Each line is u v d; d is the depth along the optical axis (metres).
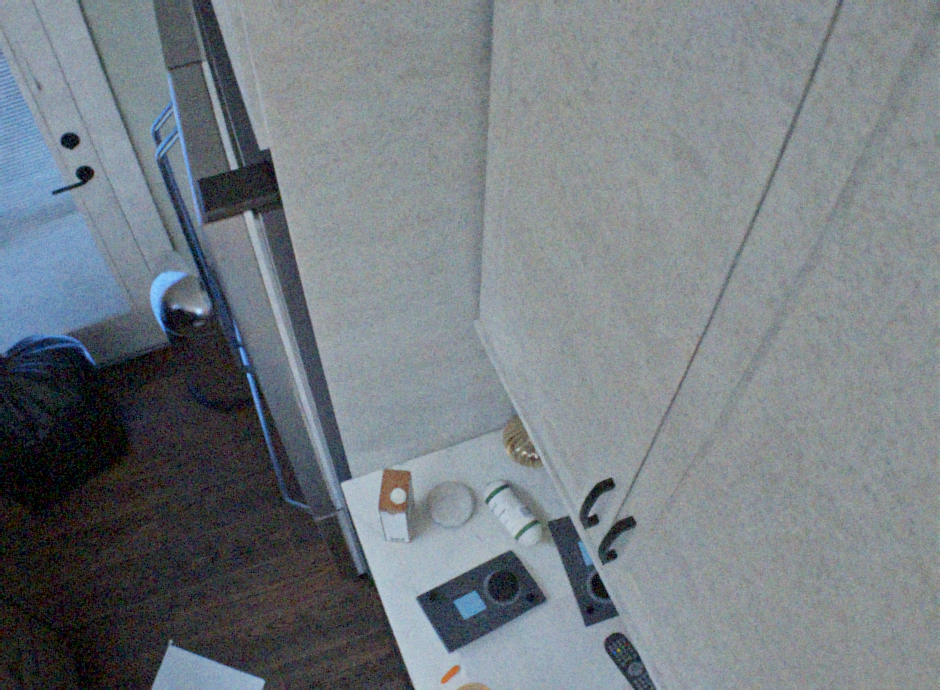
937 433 0.428
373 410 1.533
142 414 2.873
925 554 0.464
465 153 1.064
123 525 2.604
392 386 1.488
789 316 0.544
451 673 1.474
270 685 2.303
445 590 1.540
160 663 2.326
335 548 2.159
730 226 0.566
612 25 0.642
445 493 1.687
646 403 0.814
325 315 1.236
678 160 0.620
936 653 0.473
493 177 1.058
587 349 0.953
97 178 2.292
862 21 0.373
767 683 0.737
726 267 0.590
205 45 1.354
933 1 0.324
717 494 0.737
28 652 1.881
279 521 2.633
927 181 0.379
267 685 2.302
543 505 1.705
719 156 0.549
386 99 0.935
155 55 2.036
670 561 0.899
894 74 0.366
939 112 0.355
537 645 1.520
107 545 2.557
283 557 2.557
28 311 2.631
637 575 1.023
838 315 0.490
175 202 1.455
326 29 0.820
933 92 0.354
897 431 0.464
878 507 0.502
